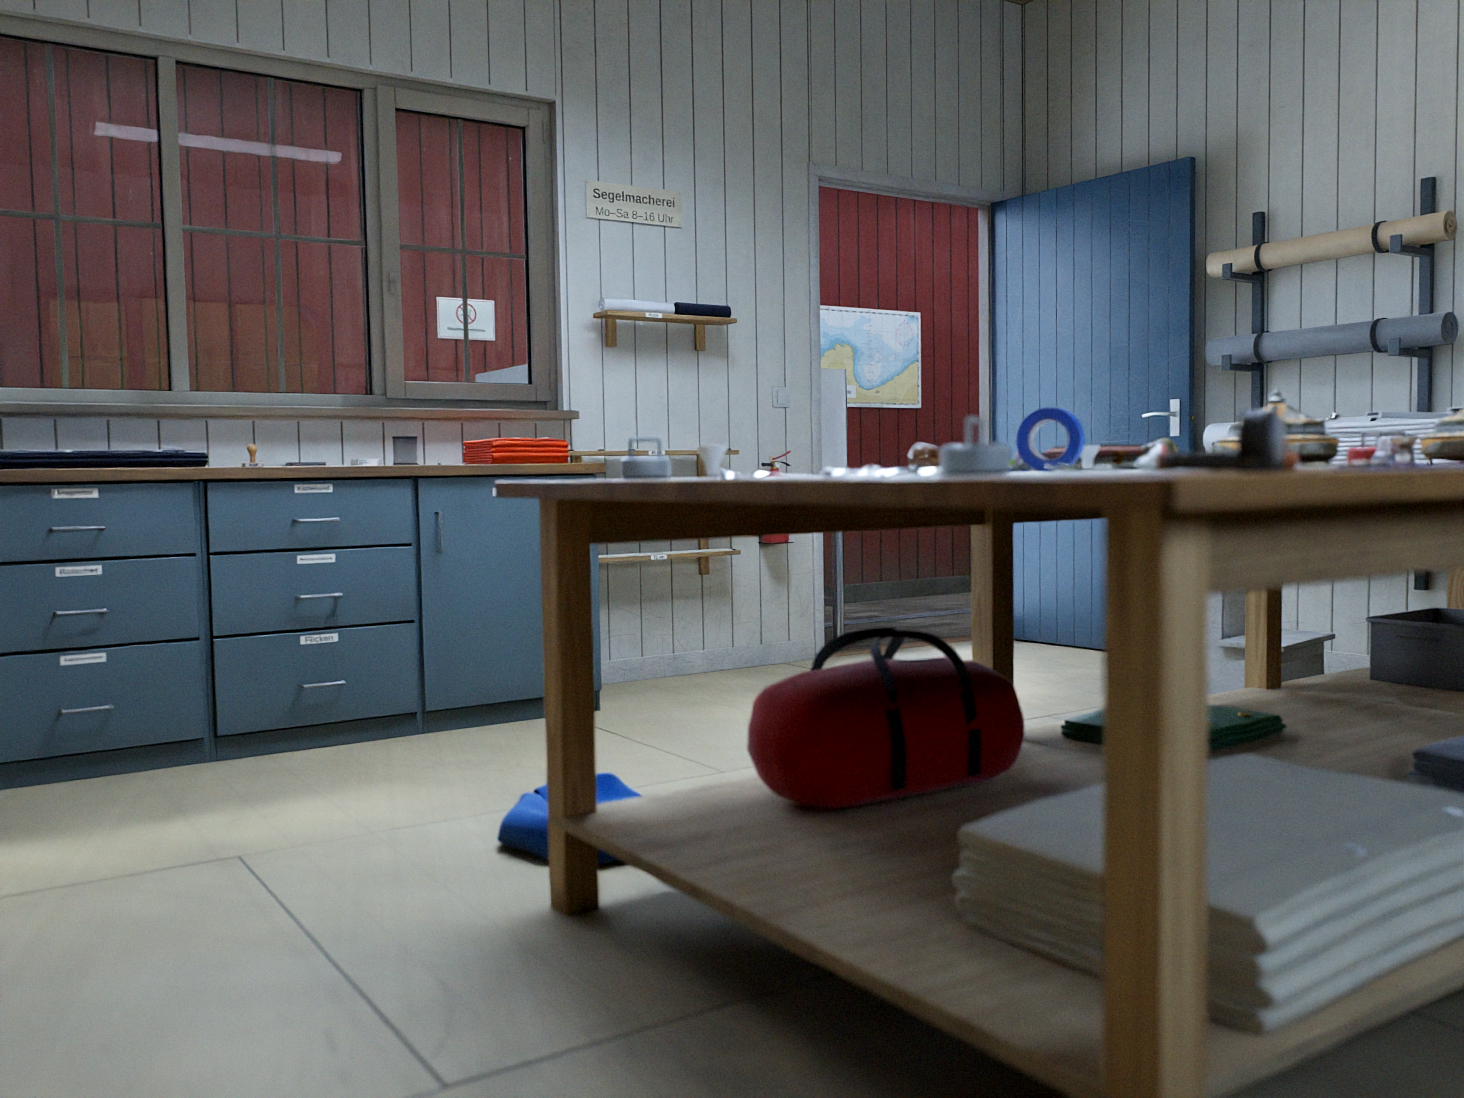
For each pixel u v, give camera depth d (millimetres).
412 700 3913
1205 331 5183
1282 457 1338
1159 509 1093
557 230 4675
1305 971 1392
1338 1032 1397
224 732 3609
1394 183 4501
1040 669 5029
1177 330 5117
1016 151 5949
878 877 1921
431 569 3929
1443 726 2945
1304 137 4779
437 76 4383
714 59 5005
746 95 5096
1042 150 5868
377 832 2871
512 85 4538
